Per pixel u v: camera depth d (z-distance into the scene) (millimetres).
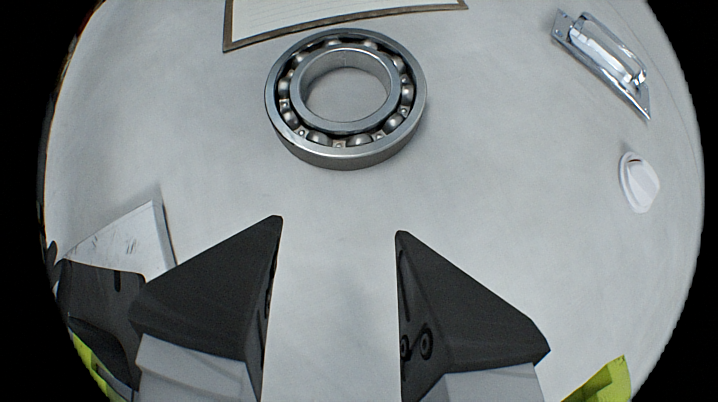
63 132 223
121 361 136
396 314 190
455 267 92
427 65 246
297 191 211
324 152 196
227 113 228
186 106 230
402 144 213
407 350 79
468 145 225
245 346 50
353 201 211
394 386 175
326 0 262
